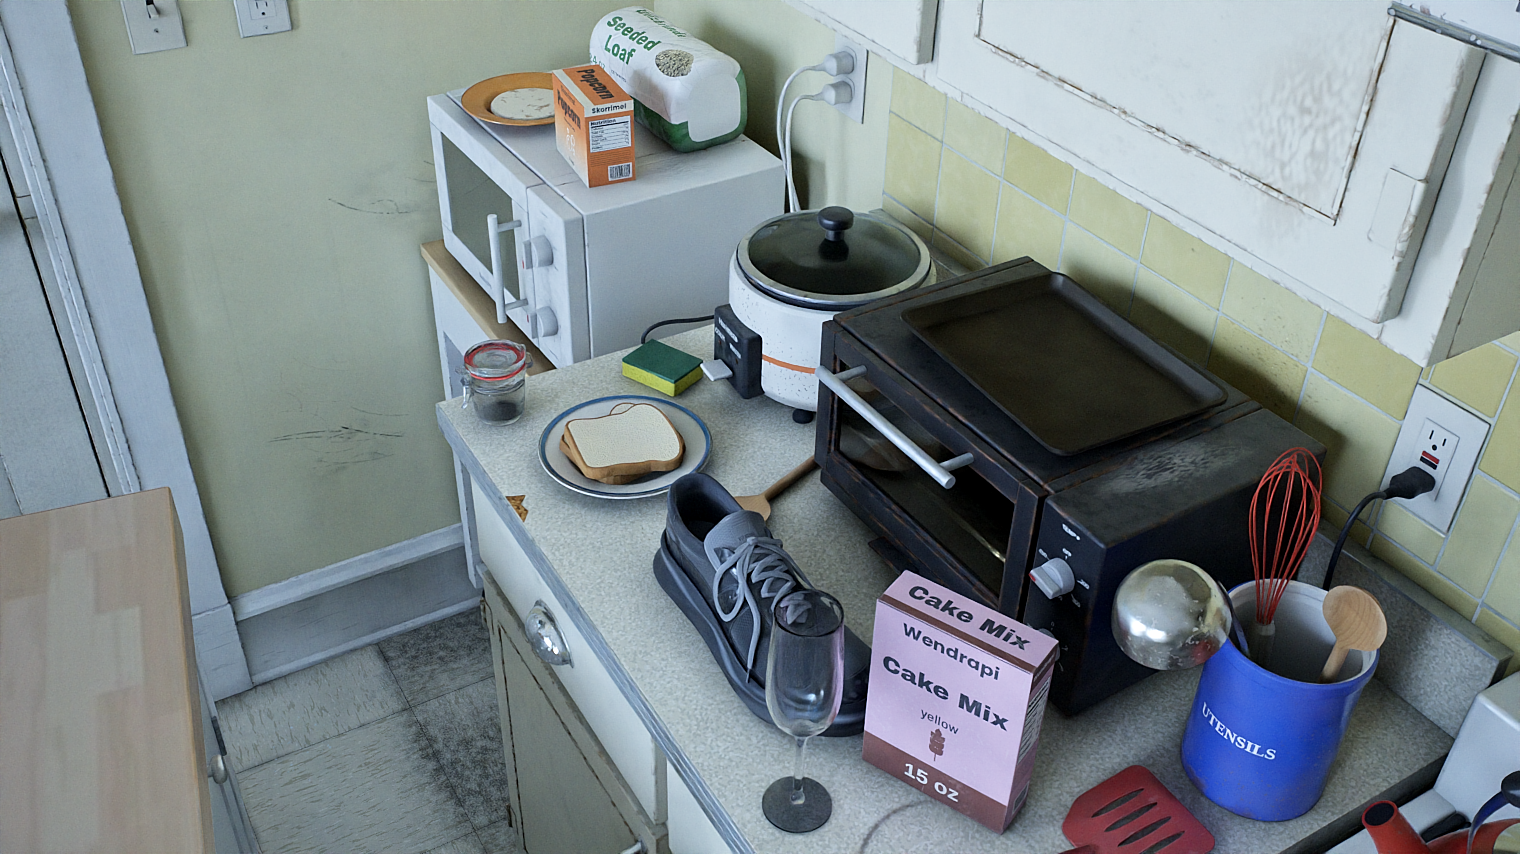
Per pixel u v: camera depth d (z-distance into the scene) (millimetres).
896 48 1138
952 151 1644
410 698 2461
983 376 1285
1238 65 842
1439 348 809
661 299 1861
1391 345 828
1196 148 890
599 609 1334
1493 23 573
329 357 2236
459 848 2205
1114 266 1457
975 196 1628
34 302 1954
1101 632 1162
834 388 1294
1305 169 821
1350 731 1230
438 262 2150
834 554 1407
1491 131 736
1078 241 1495
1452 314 796
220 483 2251
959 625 1060
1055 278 1413
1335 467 1277
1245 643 1063
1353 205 799
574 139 1789
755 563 1243
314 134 2033
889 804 1152
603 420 1532
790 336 1521
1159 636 980
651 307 1859
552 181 1796
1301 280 847
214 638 2371
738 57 2025
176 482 2187
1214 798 1157
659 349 1667
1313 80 799
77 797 1144
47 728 1203
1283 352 1294
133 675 1256
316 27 1955
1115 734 1221
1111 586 1131
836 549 1414
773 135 2002
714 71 1823
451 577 2594
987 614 1070
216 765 1333
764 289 1520
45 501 2116
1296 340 1275
